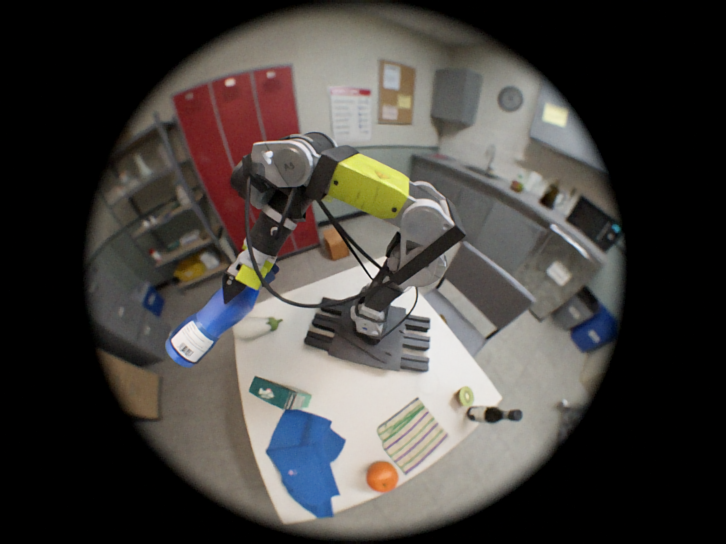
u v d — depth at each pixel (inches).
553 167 34.98
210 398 32.77
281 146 5.11
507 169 54.06
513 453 19.38
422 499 17.21
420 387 15.54
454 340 18.95
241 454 23.91
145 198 36.17
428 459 10.12
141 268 48.93
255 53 25.42
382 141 69.88
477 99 47.11
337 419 13.67
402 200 5.90
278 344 19.41
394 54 39.39
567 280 31.91
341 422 13.45
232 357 42.61
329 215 7.02
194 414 28.23
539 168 40.58
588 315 28.98
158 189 38.02
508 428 24.75
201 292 60.34
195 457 19.47
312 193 6.52
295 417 13.46
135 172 28.25
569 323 37.10
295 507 6.75
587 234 25.20
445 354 17.85
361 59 38.87
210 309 7.80
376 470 8.84
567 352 33.47
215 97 23.56
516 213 45.13
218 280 65.24
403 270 7.95
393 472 8.58
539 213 36.27
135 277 47.47
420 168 80.55
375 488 7.58
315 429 12.34
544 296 41.06
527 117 34.09
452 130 69.19
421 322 19.74
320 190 6.34
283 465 9.45
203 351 7.26
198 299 57.65
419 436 11.72
